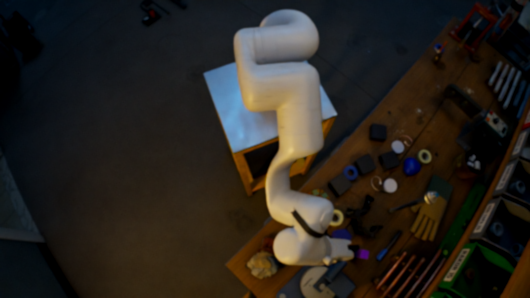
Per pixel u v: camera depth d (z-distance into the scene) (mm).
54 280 1542
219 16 2383
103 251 1742
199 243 1759
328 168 969
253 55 508
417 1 2453
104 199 1862
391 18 2358
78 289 1652
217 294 1652
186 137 1999
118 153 1974
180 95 2116
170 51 2266
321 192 913
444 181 920
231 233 1776
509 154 621
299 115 467
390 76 2138
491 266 512
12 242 1419
